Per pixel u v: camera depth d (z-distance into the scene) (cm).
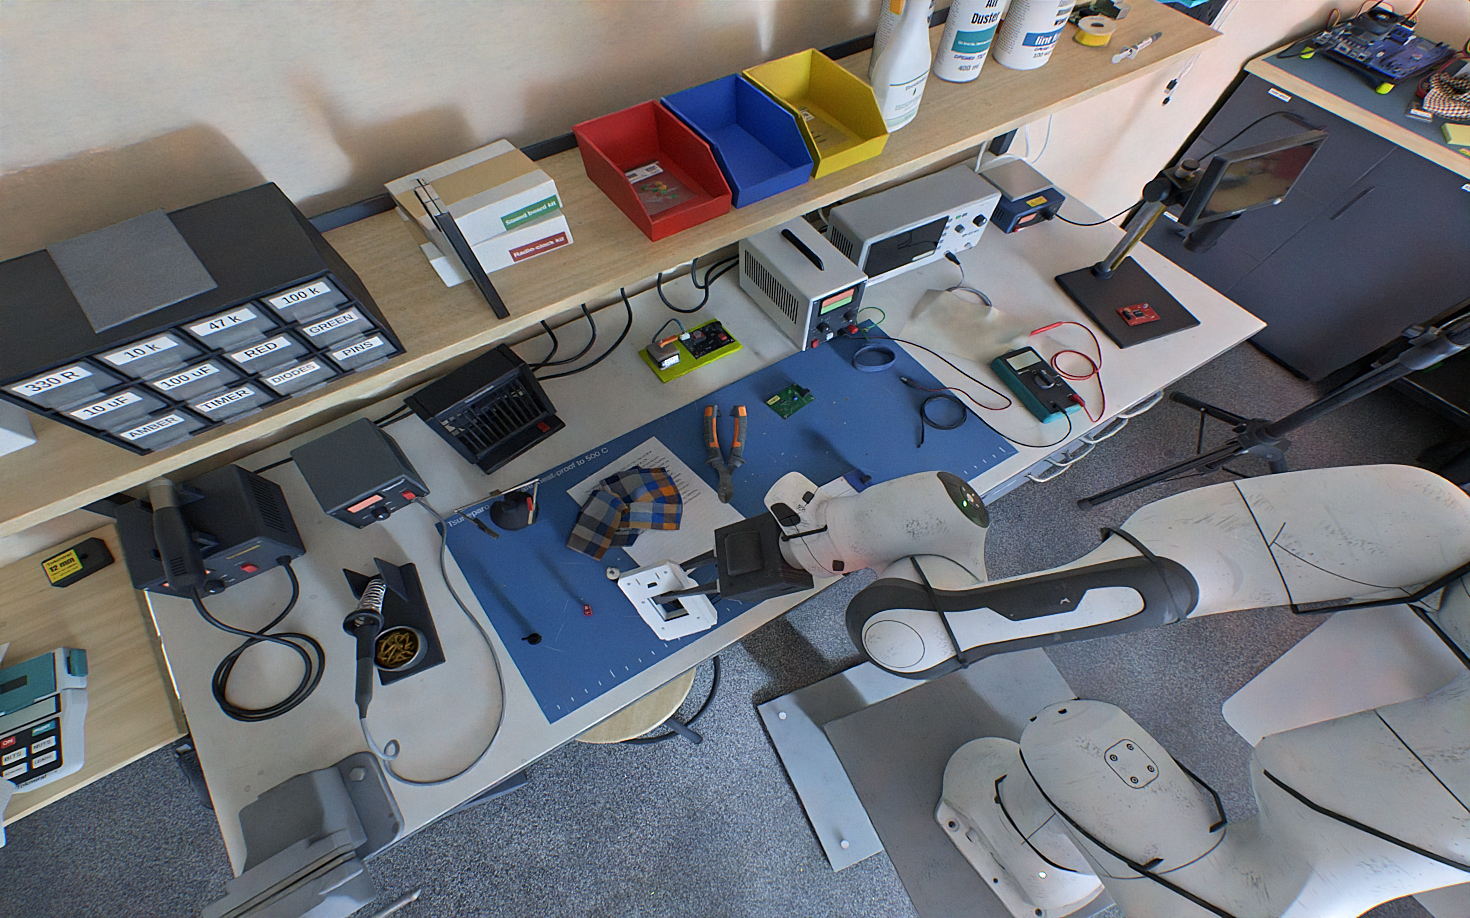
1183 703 163.7
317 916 63.0
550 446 99.5
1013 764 69.3
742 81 75.3
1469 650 39.3
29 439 57.5
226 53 58.3
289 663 83.0
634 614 86.4
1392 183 162.4
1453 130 152.3
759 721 160.6
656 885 143.4
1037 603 46.1
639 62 79.8
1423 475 40.6
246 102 62.1
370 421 91.9
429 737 78.8
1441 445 196.2
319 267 51.4
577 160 78.6
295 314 54.5
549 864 145.1
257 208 54.8
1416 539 39.1
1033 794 55.5
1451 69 166.7
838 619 173.7
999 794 67.2
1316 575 41.6
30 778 78.1
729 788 153.1
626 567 89.7
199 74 58.6
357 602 87.0
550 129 81.1
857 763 81.7
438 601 87.2
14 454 57.4
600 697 81.3
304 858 63.2
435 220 55.3
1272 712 162.9
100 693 85.6
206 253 52.0
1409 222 164.1
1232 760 157.3
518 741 78.6
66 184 60.3
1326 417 207.9
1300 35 176.6
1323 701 164.4
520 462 98.1
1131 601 43.9
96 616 90.6
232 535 80.9
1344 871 40.1
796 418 102.3
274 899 61.6
